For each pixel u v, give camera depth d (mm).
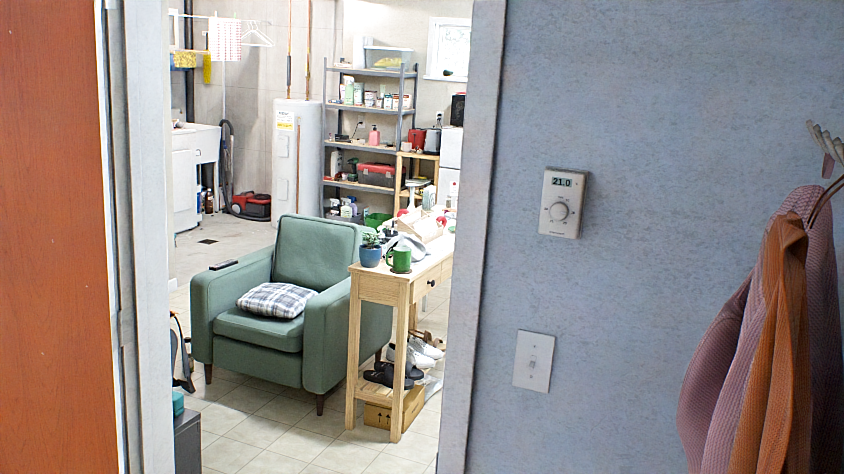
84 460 1748
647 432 1267
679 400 1118
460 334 1352
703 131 1124
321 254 3797
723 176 1127
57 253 1608
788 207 952
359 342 3606
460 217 1300
